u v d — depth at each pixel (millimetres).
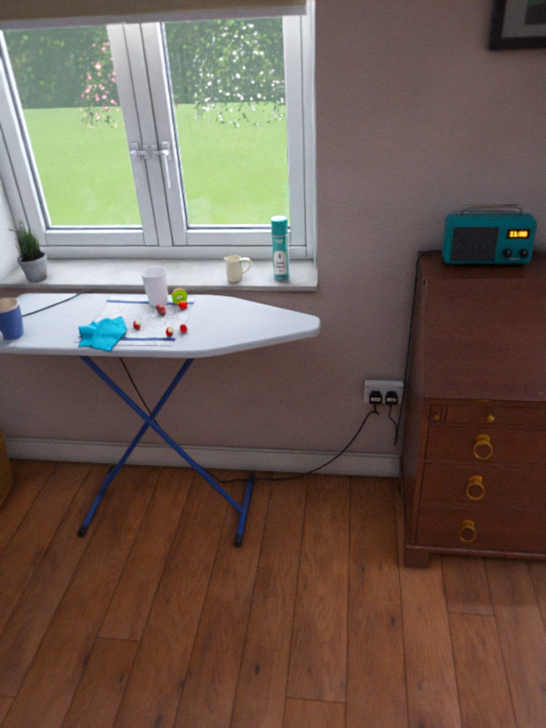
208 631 2018
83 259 2424
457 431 1825
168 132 2115
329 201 1972
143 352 1859
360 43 1713
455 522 2035
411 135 1831
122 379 2482
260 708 1799
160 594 2147
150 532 2388
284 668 1898
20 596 2170
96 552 2318
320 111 1825
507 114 1767
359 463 2555
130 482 2629
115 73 2031
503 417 1777
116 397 2539
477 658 1893
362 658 1912
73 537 2386
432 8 1646
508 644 1926
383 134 1839
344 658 1916
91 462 2748
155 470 2685
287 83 1982
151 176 2205
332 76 1768
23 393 2590
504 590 2090
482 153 1834
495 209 1921
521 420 1775
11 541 2385
